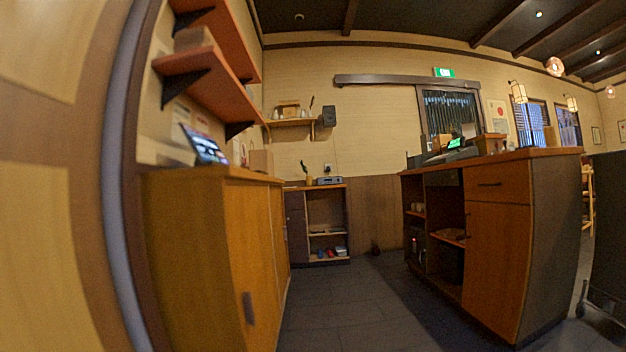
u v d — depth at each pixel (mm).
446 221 1571
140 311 454
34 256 209
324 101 2699
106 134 480
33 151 238
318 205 2602
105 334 348
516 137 2801
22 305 135
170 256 561
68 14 256
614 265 401
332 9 2354
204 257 566
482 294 874
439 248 1556
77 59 336
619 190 425
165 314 545
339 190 2622
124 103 488
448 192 1585
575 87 3007
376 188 2658
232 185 659
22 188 203
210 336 548
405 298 1434
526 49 2537
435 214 1570
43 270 224
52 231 276
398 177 2677
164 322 543
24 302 143
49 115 278
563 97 2945
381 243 2620
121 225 468
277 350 978
